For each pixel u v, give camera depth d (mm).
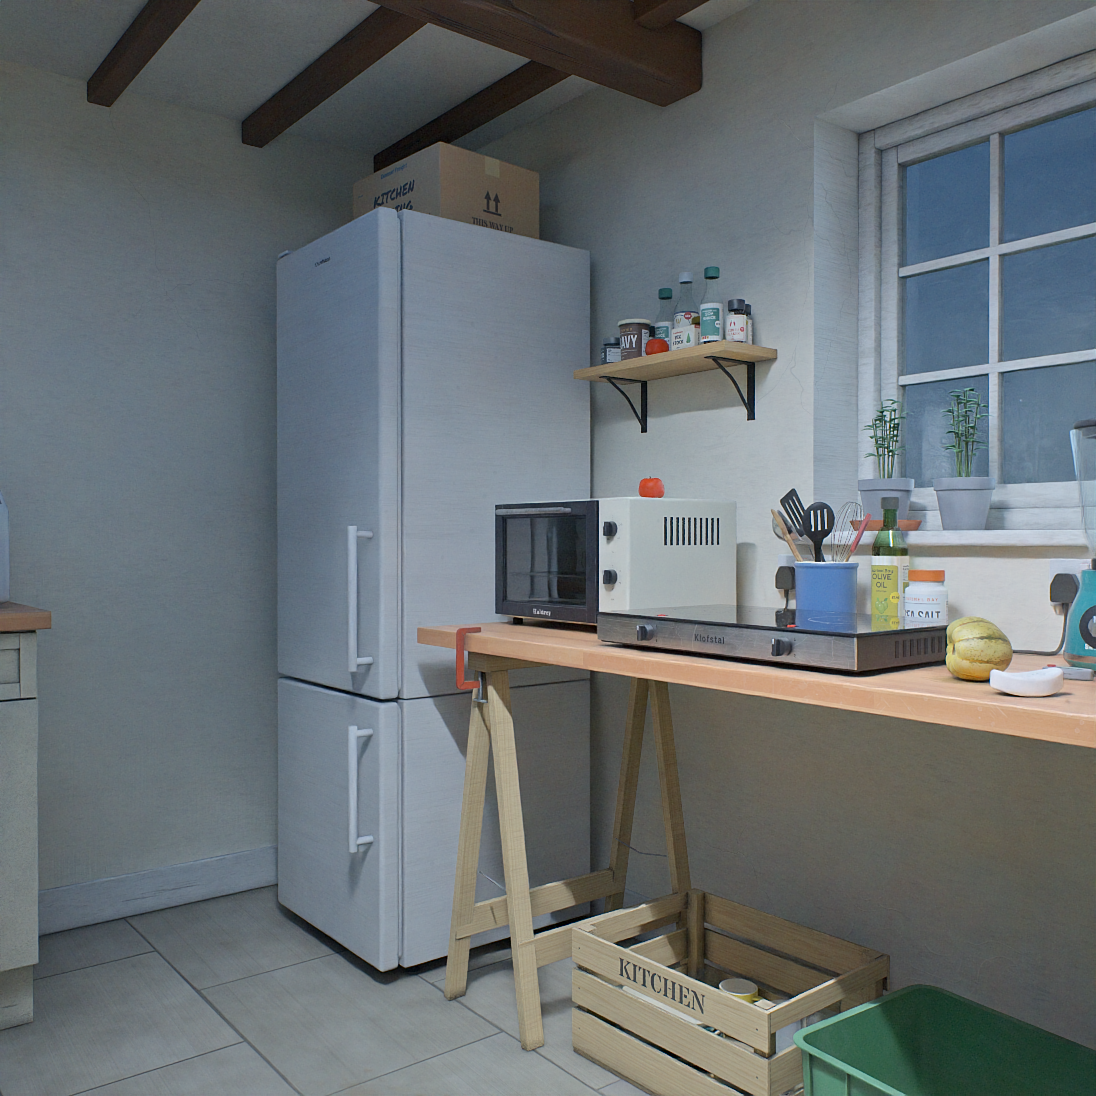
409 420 2449
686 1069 1883
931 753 2058
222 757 3062
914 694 1365
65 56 2669
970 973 1995
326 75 2633
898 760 2117
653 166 2674
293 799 2792
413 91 2879
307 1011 2311
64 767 2792
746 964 2243
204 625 3026
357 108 2993
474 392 2563
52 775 2773
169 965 2562
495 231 2600
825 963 2088
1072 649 1574
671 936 2305
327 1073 2044
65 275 2785
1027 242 2092
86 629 2824
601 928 2166
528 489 2670
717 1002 1825
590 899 2585
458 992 2375
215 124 3036
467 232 2547
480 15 2166
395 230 2423
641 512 2117
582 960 2100
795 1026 2051
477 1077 2027
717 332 2350
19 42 2594
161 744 2951
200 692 3020
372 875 2443
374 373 2421
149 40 2462
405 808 2451
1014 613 1922
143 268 2911
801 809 2312
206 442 3026
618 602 2119
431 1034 2205
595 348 2860
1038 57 1994
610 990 2037
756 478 2409
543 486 2700
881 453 2356
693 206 2563
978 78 2085
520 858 2190
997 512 2112
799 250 2307
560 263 2730
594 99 2857
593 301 2865
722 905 2294
